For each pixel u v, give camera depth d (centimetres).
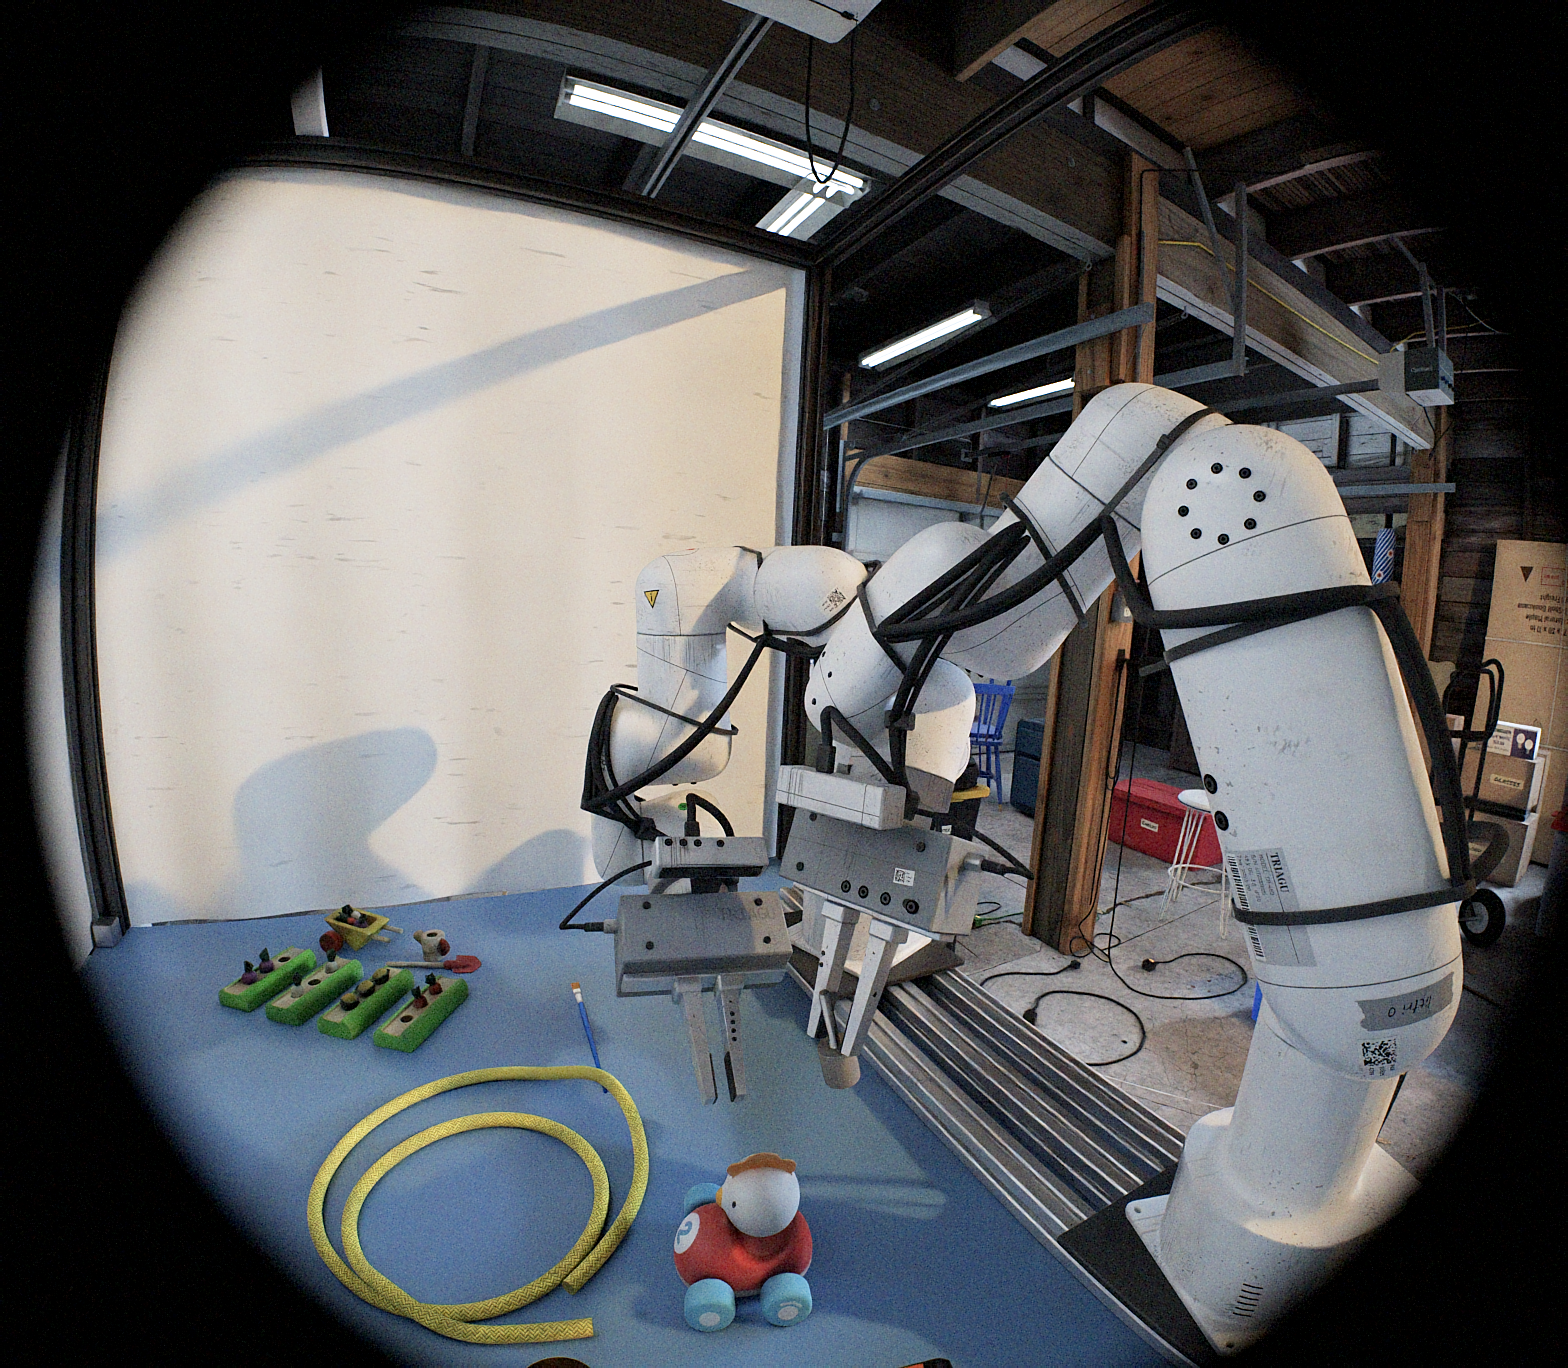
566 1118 51.9
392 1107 49.4
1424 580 412.8
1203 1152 36.9
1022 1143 51.9
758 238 91.5
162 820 71.1
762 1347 34.6
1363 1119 29.7
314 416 73.3
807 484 99.9
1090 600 40.9
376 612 79.4
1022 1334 35.5
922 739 45.7
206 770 72.5
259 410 70.3
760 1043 63.7
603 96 206.7
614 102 209.3
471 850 89.5
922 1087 54.4
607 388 88.2
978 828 404.3
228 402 68.3
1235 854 25.6
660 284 89.6
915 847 43.4
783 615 55.7
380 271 73.6
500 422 83.1
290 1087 50.4
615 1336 34.4
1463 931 263.3
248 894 76.1
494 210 78.5
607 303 86.4
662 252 89.0
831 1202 45.7
